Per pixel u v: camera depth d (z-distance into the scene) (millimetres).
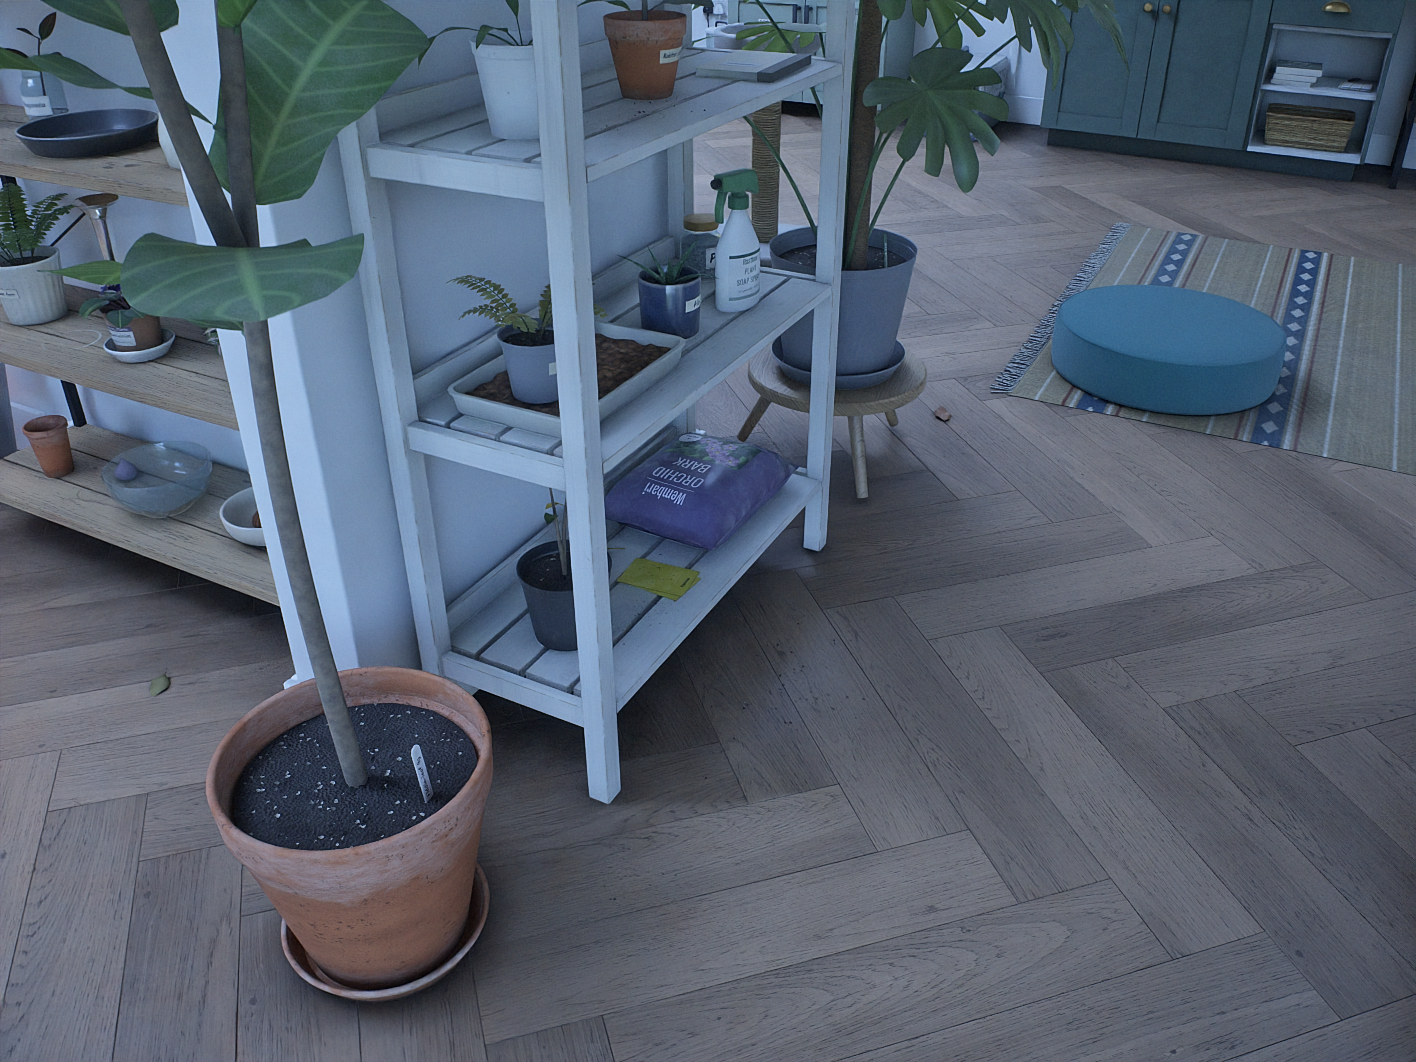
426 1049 1344
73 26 1944
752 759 1765
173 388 1824
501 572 1854
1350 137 4833
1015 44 5332
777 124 3627
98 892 1541
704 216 1979
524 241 1750
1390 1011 1375
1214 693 1892
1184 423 2731
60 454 2218
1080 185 4545
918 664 1962
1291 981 1415
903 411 2799
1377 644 2001
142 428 2390
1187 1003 1391
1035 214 4204
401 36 1109
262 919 1505
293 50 1067
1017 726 1826
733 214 1811
